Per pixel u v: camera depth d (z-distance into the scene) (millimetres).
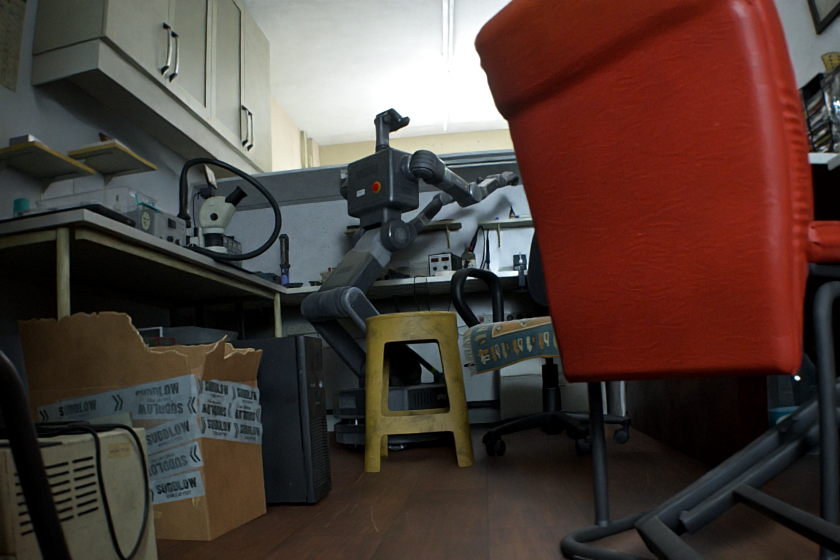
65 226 1623
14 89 2171
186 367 1336
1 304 2124
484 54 1090
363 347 3965
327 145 7002
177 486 1336
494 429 2371
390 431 2204
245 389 1544
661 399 2335
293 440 1670
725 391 1594
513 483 1812
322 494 1739
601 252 974
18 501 684
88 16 2237
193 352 1649
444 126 6392
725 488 883
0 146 2112
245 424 1529
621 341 968
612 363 992
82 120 2661
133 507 944
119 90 2723
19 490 688
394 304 3949
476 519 1408
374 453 2203
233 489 1451
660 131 844
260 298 3332
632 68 856
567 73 946
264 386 1681
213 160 2515
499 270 3451
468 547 1186
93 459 851
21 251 1856
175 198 3615
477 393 3885
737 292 787
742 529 1098
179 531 1342
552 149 1025
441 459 2415
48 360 1405
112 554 870
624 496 1503
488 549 1161
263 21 4273
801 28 2639
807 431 863
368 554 1182
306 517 1535
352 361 2948
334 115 6160
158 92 2745
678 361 885
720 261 802
